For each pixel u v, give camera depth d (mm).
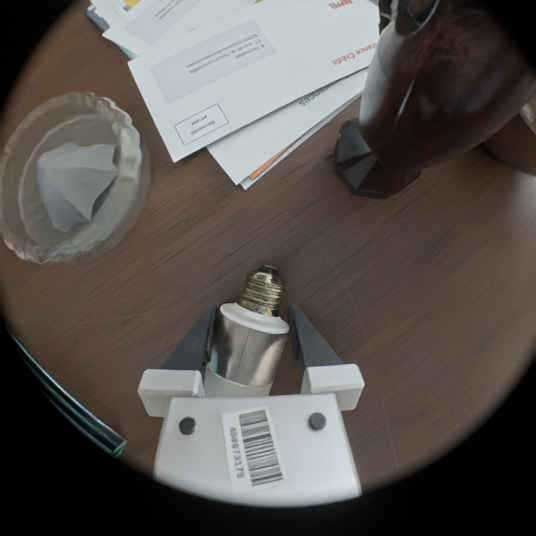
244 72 201
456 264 177
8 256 185
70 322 174
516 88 62
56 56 227
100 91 214
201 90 198
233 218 188
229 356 130
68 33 234
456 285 174
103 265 183
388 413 158
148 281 180
